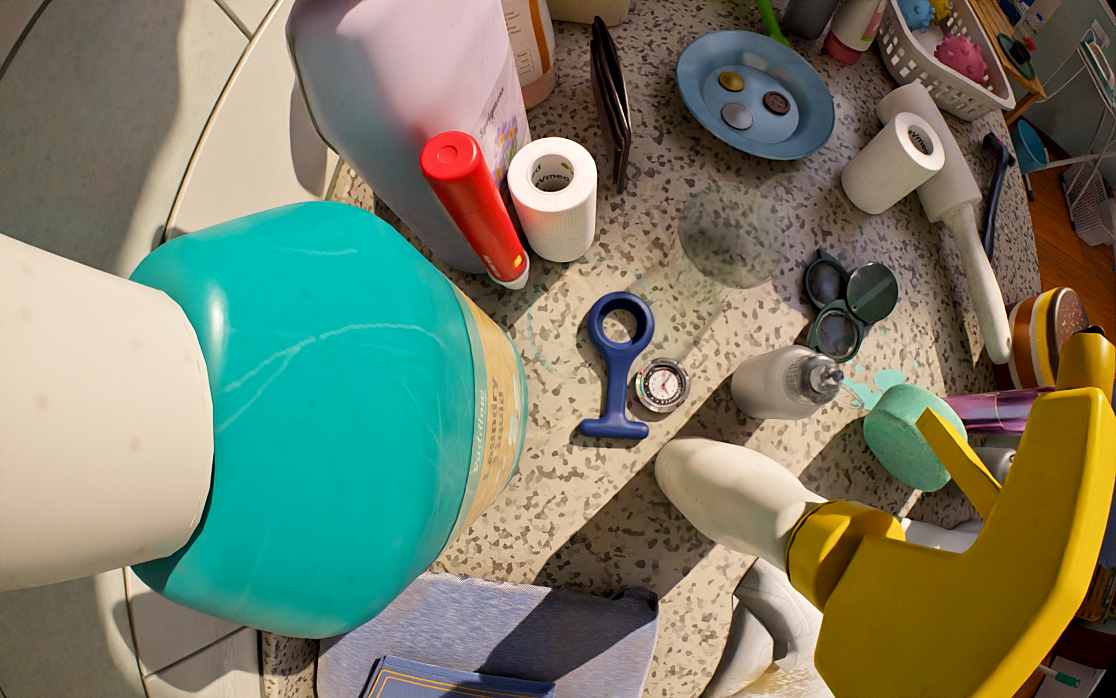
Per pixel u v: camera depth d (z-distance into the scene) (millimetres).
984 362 235
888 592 64
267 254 67
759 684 193
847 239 263
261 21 145
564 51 308
